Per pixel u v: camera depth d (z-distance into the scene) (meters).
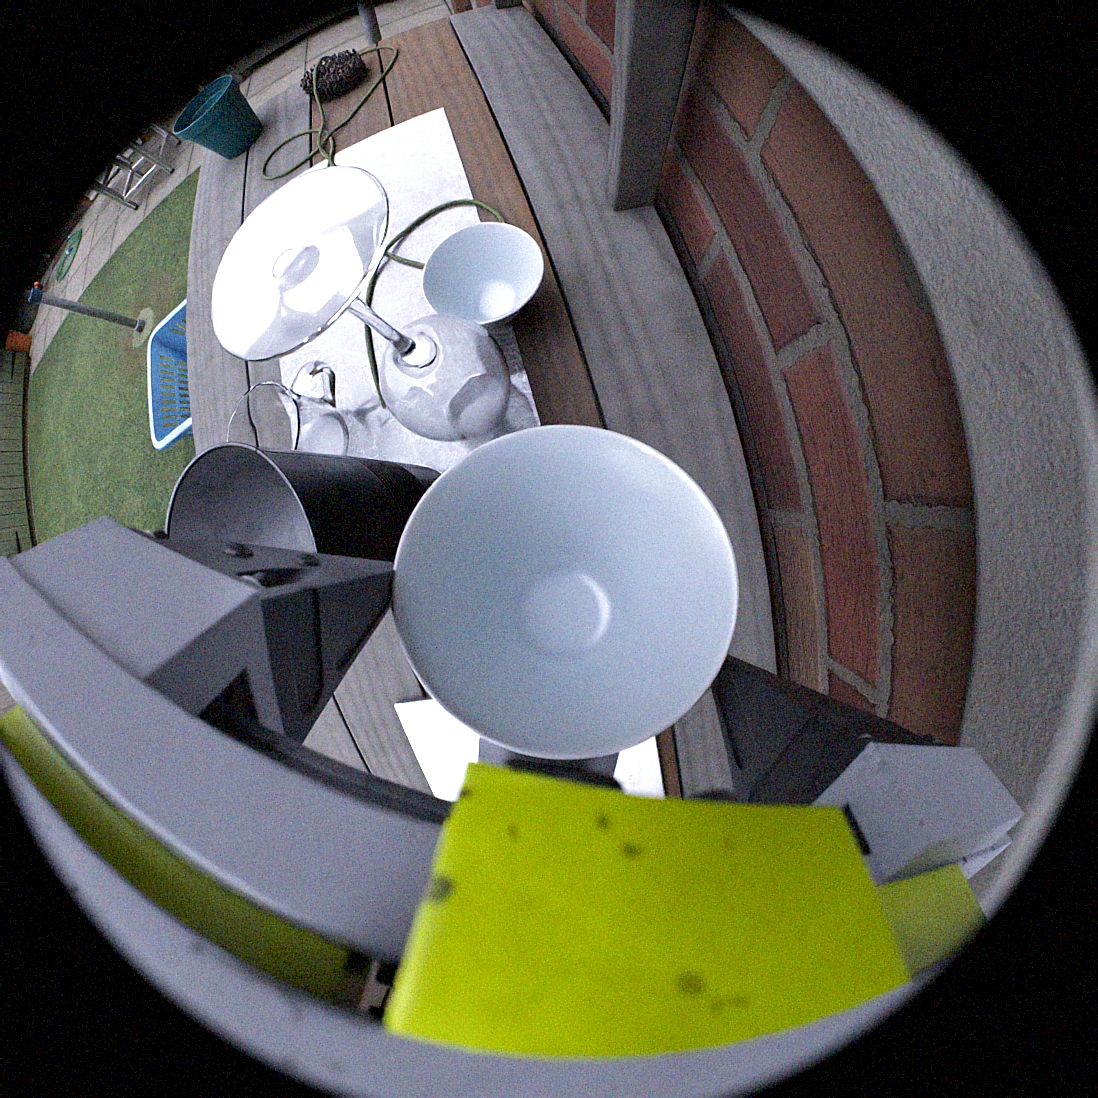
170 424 1.260
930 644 0.133
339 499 0.148
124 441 1.311
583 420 0.299
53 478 1.456
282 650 0.051
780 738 0.067
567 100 0.241
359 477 0.174
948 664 0.120
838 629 0.225
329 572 0.071
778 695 0.072
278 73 0.890
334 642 0.069
